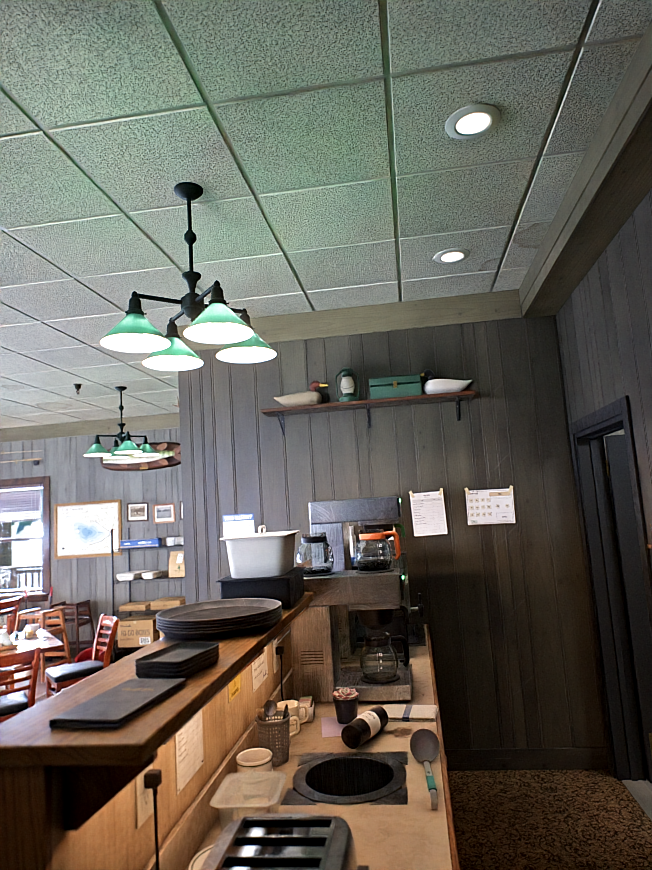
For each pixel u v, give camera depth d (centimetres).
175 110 206.4
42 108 200.4
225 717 170.8
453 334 407.0
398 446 402.7
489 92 207.0
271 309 412.8
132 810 114.6
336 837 106.3
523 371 397.6
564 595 377.2
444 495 394.7
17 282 339.9
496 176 261.3
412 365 408.1
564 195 281.9
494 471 392.3
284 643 250.1
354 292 390.6
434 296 408.3
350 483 404.1
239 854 102.8
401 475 400.1
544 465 388.5
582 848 282.5
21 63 180.5
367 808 153.8
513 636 378.4
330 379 414.7
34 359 497.4
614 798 326.5
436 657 383.0
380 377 410.2
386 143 232.2
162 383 613.9
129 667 133.2
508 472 391.0
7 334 428.4
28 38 171.5
